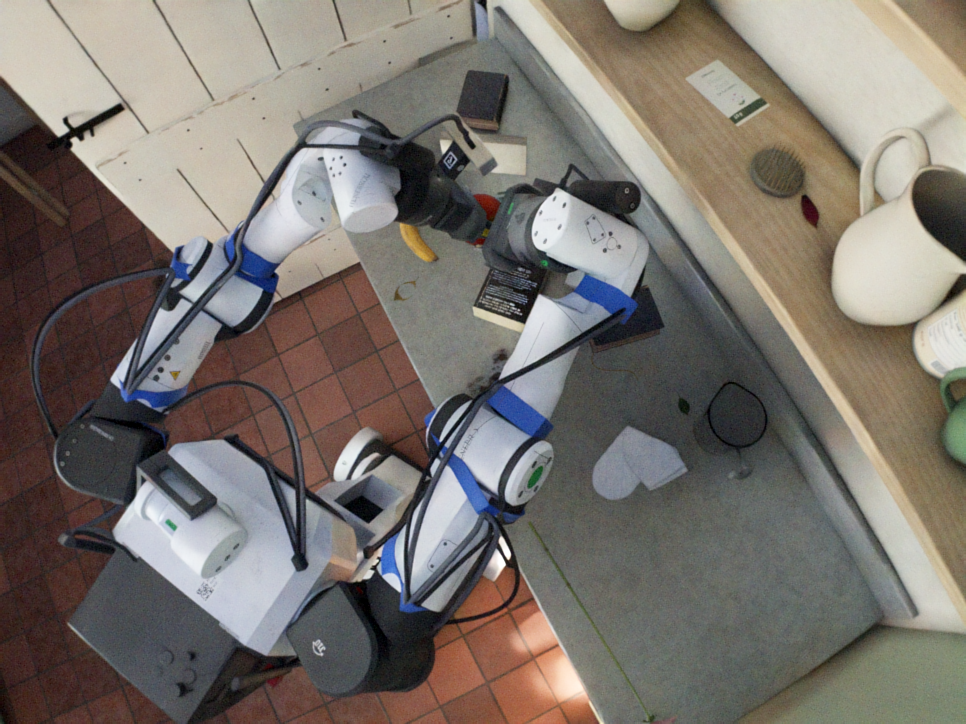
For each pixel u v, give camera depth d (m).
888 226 0.489
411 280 1.241
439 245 1.263
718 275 1.084
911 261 0.476
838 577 1.022
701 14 0.736
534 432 0.663
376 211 0.673
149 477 0.591
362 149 0.641
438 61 1.422
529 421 0.666
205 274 0.749
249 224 0.720
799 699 0.964
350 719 1.768
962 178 0.461
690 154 0.666
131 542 0.690
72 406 2.127
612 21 0.735
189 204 1.570
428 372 1.180
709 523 1.067
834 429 0.953
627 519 1.077
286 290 2.167
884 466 0.553
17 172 2.064
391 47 1.407
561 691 1.768
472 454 0.662
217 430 2.072
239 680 0.597
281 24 1.231
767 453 1.099
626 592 1.039
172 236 1.642
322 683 0.623
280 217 0.719
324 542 0.710
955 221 0.494
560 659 1.798
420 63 1.529
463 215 0.814
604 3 0.746
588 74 1.155
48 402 2.137
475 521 0.670
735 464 1.097
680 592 1.033
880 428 0.561
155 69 1.171
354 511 1.239
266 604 0.665
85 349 2.196
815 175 0.652
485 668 1.800
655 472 1.088
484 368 1.177
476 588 1.876
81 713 1.785
